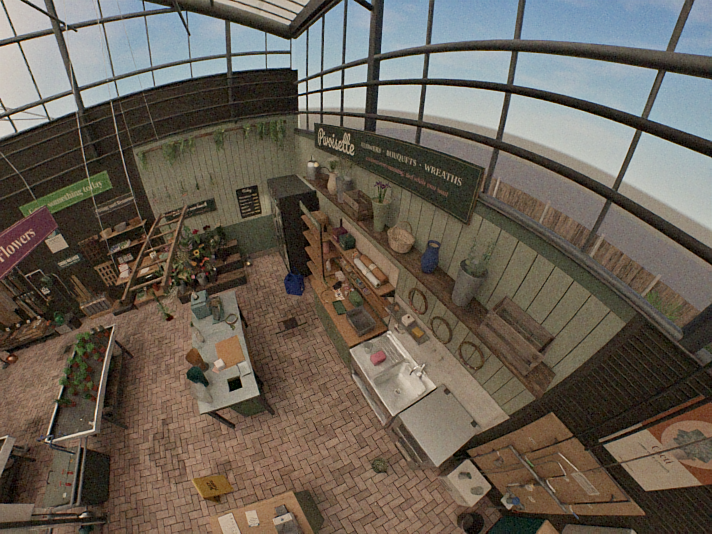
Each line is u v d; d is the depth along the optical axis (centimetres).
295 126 420.2
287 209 392.1
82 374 172.8
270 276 510.1
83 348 215.9
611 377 72.5
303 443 251.8
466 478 183.0
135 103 227.9
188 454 205.2
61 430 118.2
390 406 246.6
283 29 271.5
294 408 291.0
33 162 151.2
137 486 145.3
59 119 153.2
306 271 499.4
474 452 193.8
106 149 236.3
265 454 231.9
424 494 199.5
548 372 108.0
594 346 82.6
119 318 358.8
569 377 97.5
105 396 201.4
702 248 29.1
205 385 214.0
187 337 359.3
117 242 329.3
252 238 523.8
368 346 285.9
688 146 26.3
